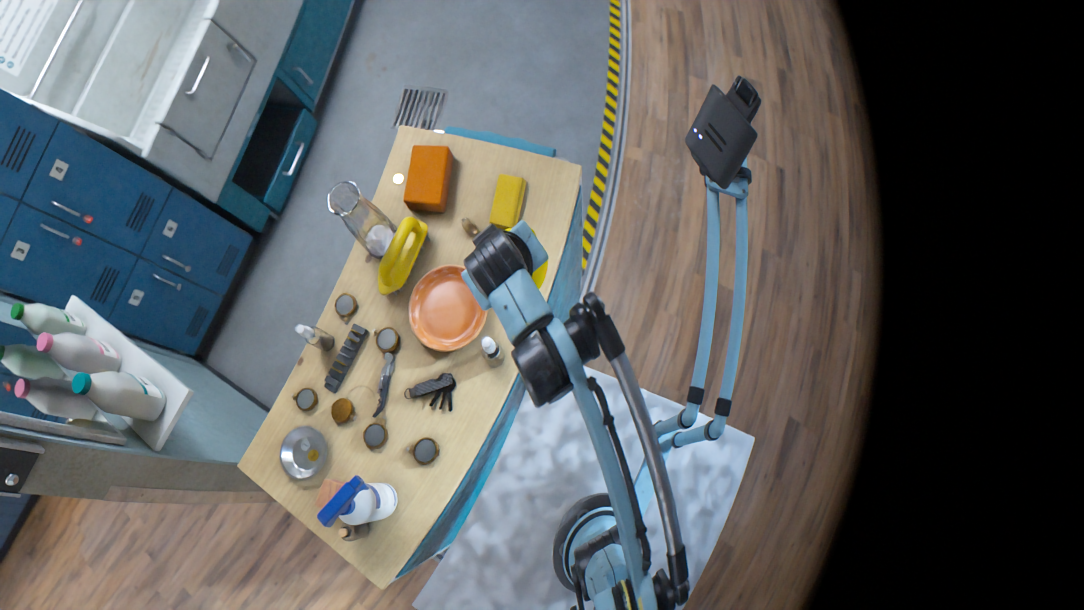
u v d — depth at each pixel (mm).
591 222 1017
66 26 2183
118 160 1772
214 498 1143
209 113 1838
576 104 1098
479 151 744
